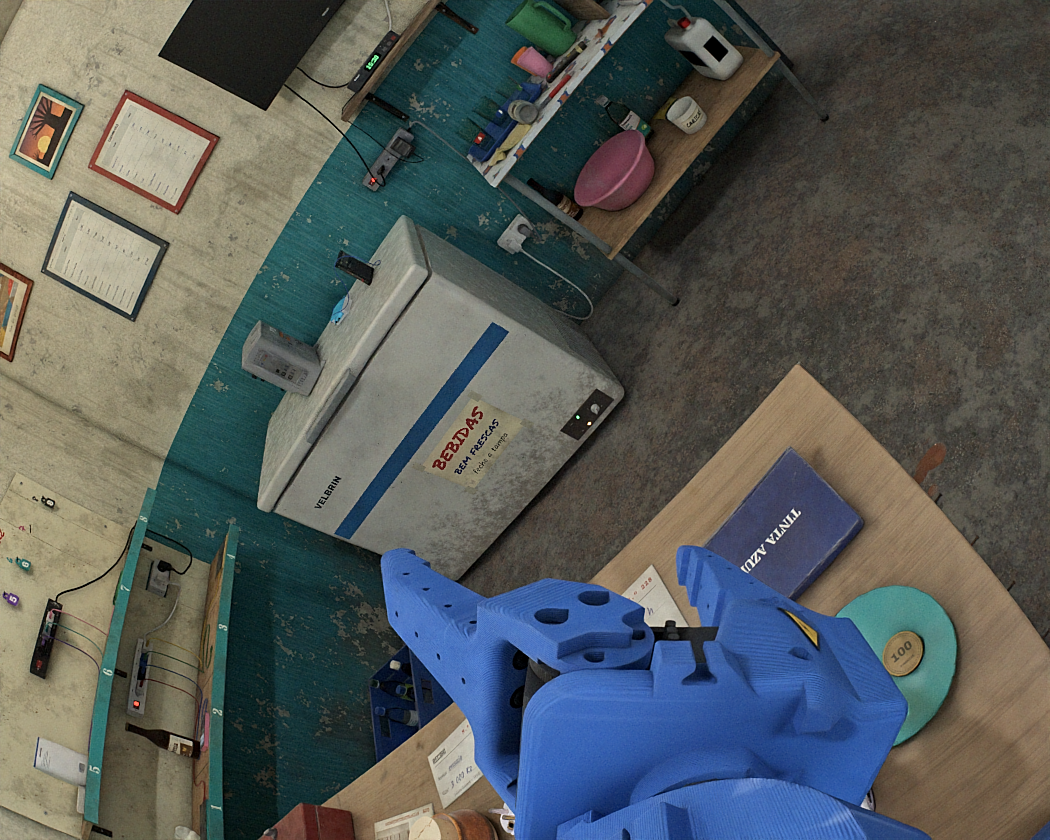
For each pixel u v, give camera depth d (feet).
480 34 5.929
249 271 6.851
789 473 1.328
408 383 5.984
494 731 0.369
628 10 4.951
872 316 4.583
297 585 7.905
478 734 0.376
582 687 0.269
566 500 6.892
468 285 5.904
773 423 1.485
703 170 7.328
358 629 7.996
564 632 0.309
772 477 1.364
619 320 7.539
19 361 6.543
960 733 0.768
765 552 1.290
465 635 0.382
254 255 6.763
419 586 0.458
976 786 0.679
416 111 6.291
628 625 0.332
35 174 5.378
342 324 6.523
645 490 5.991
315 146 6.252
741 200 6.568
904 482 1.118
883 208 4.823
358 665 7.470
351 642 7.721
